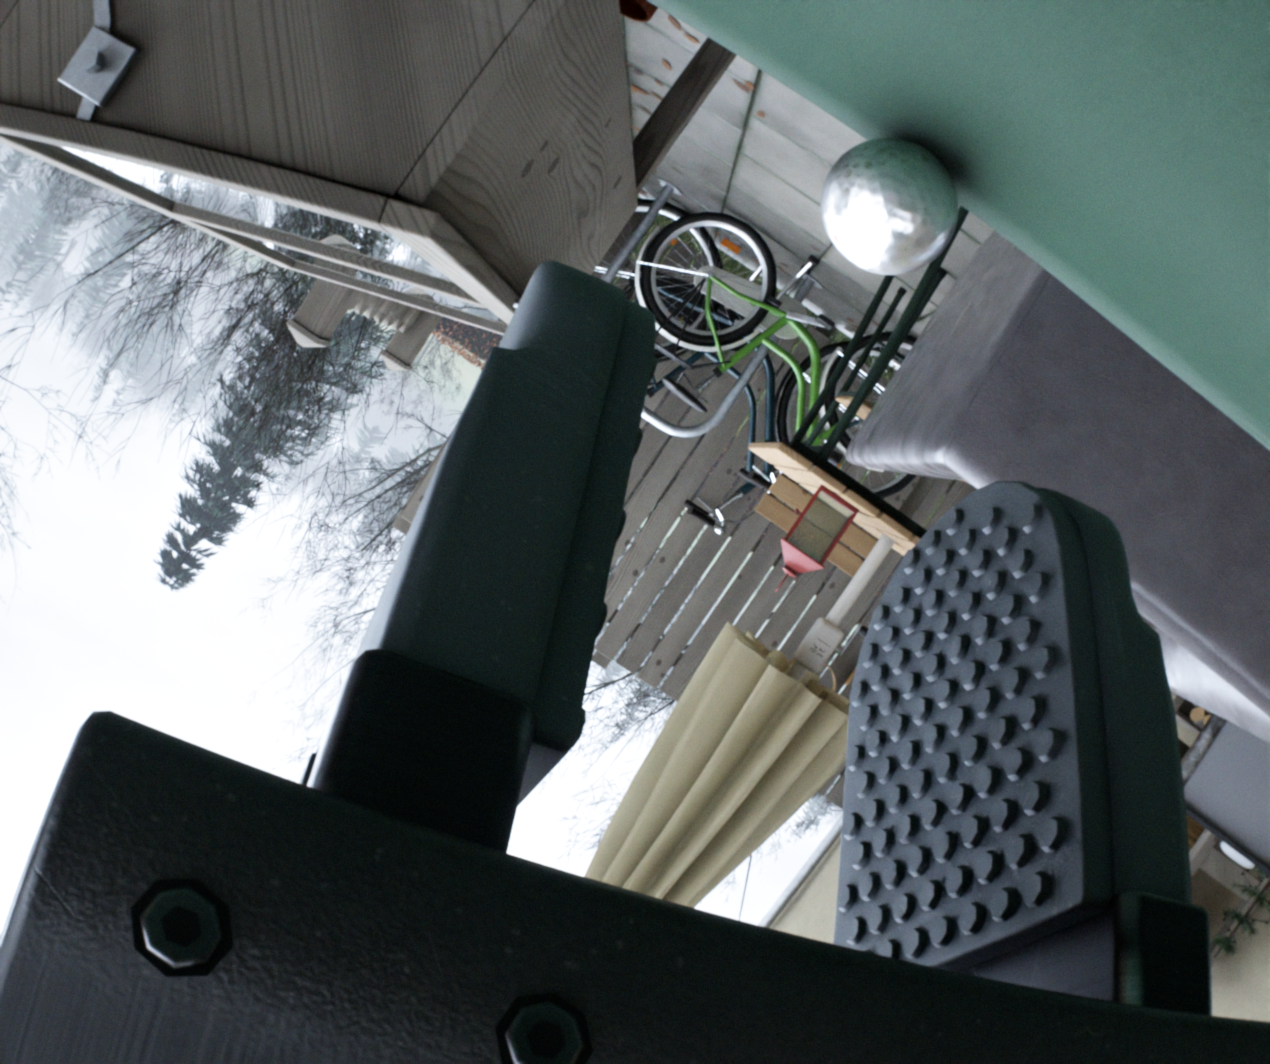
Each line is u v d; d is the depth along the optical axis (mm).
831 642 2737
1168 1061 61
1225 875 3053
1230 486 1064
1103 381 1064
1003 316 1134
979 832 92
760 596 4858
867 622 4851
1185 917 76
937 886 94
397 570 77
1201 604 1082
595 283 91
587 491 78
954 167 319
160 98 847
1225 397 327
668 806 2713
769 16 306
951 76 277
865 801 114
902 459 1311
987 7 231
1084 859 78
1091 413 1068
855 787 116
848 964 57
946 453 1099
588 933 53
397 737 60
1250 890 2753
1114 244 299
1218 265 268
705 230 4389
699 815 2709
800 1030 54
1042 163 288
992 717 98
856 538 3509
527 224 1229
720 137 3161
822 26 294
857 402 2377
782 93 2493
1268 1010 2766
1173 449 1064
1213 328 300
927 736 106
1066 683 89
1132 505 1075
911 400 1387
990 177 312
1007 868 86
